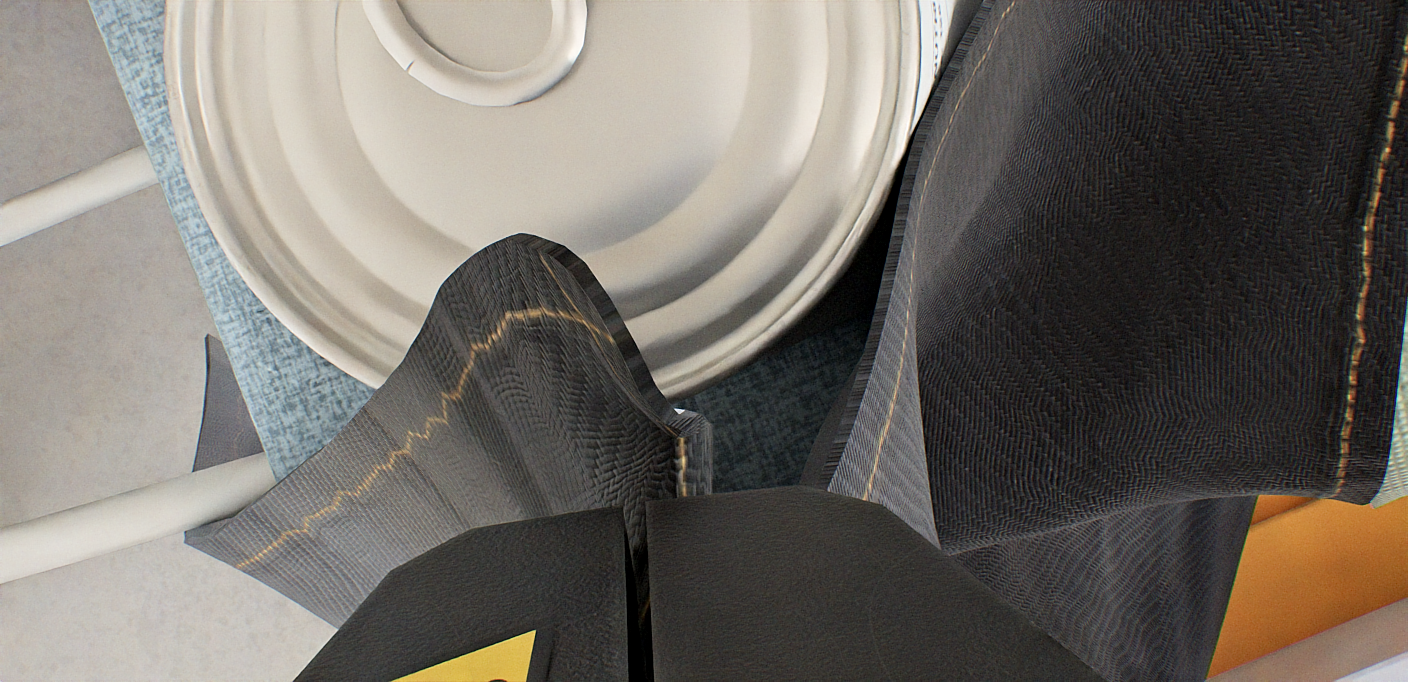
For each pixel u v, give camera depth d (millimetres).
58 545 446
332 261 303
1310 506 1038
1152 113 383
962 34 327
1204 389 385
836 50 291
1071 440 394
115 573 1367
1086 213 389
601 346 201
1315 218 373
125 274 1356
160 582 1363
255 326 418
